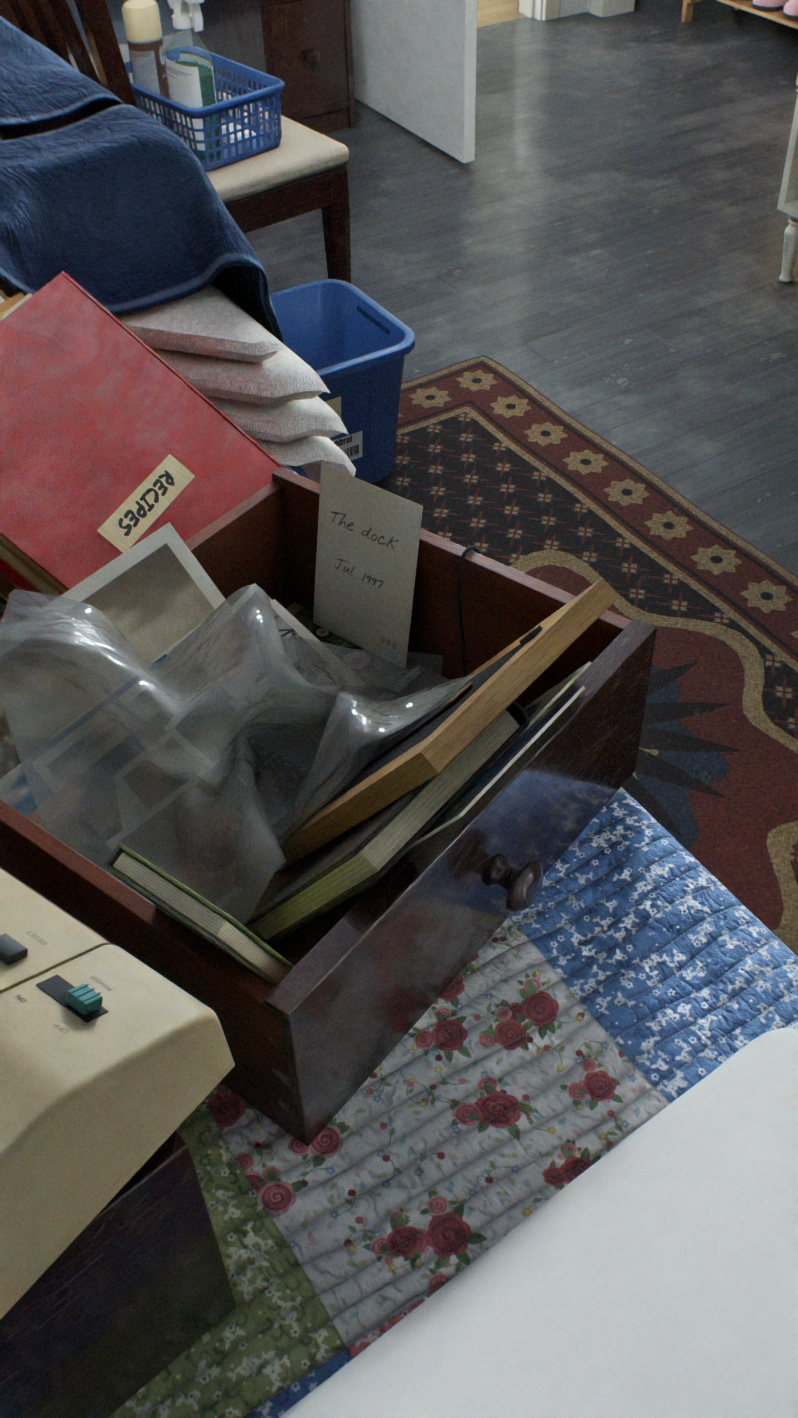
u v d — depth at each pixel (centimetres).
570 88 376.2
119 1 348.9
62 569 105.1
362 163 338.2
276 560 110.9
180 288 133.5
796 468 232.1
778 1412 46.8
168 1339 68.6
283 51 332.6
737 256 294.3
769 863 166.3
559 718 84.9
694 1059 83.7
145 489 112.8
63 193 130.6
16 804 88.8
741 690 189.6
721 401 249.1
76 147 135.0
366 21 349.2
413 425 243.6
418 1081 83.2
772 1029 85.1
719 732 183.5
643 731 184.0
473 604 100.6
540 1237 60.9
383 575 104.0
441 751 73.7
